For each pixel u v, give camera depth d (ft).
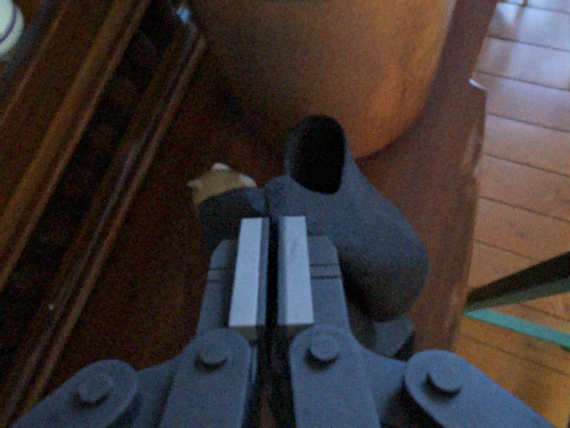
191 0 0.769
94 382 0.225
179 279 1.234
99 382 0.225
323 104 0.932
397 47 0.803
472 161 1.170
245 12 0.689
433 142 1.209
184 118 1.373
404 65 0.880
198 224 1.268
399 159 1.214
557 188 4.414
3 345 1.083
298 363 0.233
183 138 1.355
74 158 1.124
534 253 4.291
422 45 0.859
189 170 1.321
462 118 1.213
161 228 1.286
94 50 1.067
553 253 4.261
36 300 1.160
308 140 0.754
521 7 5.011
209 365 0.232
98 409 0.218
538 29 4.903
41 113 0.991
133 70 1.211
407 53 0.844
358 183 0.716
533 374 4.021
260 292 0.283
